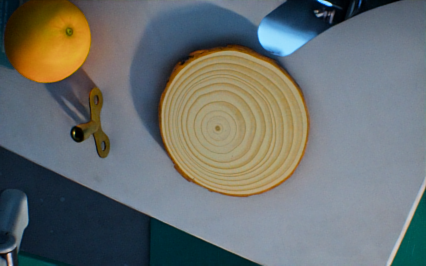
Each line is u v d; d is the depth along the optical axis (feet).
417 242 4.037
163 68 1.657
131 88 1.702
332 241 1.632
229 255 4.508
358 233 1.604
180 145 1.662
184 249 4.614
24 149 1.872
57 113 1.799
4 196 0.944
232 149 1.618
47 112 1.810
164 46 1.640
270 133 1.574
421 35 1.427
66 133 1.807
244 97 1.571
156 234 4.657
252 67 1.545
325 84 1.532
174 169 1.724
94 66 1.721
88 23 1.693
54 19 1.515
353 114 1.529
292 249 1.675
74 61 1.574
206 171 1.657
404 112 1.487
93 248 4.934
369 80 1.495
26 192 5.008
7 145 1.889
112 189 1.806
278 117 1.557
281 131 1.564
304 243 1.659
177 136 1.658
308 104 1.559
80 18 1.570
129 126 1.734
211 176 1.657
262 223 1.683
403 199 1.542
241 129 1.596
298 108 1.535
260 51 1.562
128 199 1.797
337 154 1.568
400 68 1.463
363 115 1.521
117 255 4.876
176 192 1.741
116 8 1.655
